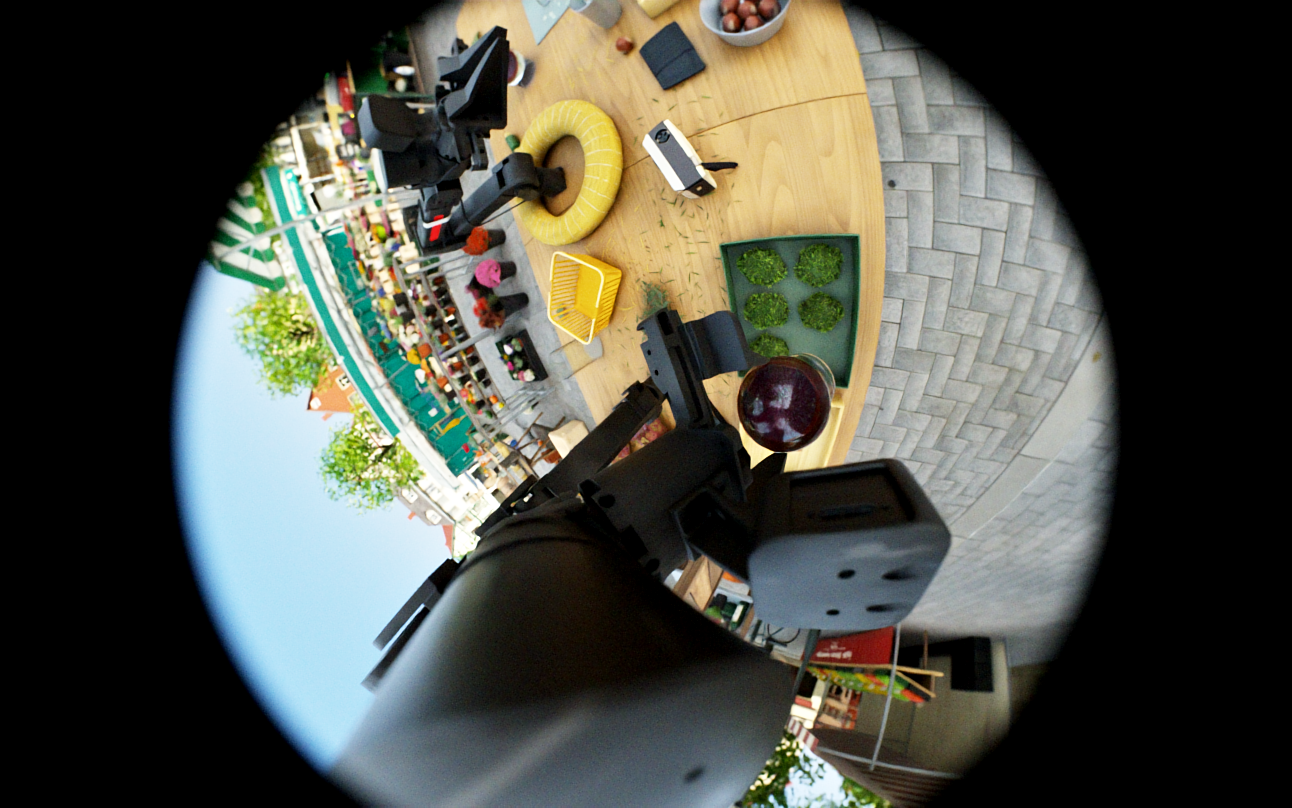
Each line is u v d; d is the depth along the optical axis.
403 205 1.751
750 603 1.114
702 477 0.087
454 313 1.866
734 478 0.093
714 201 0.223
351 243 1.742
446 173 0.110
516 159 0.182
